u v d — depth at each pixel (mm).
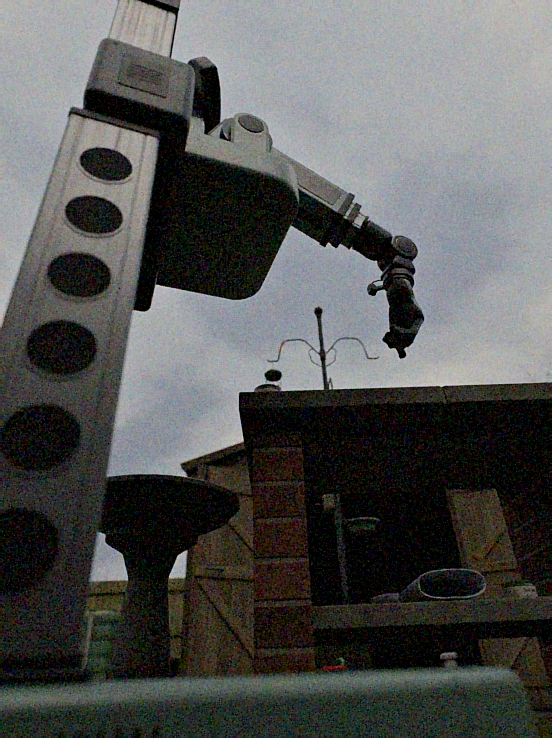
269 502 1004
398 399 1083
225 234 992
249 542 4221
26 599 376
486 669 453
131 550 1313
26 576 383
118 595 7895
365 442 1243
